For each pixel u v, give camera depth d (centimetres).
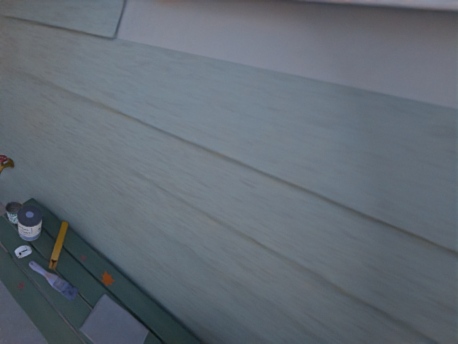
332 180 25.9
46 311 61.7
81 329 58.4
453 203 20.8
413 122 20.3
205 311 54.3
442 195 21.0
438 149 20.1
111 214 62.5
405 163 21.7
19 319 99.0
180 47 30.9
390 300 27.5
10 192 121.9
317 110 24.2
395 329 29.0
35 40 50.0
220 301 48.7
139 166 46.0
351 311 31.6
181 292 57.4
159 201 47.3
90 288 67.2
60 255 74.9
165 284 60.6
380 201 24.0
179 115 34.9
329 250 29.6
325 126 24.4
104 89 42.7
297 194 29.4
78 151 59.2
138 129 42.2
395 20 18.7
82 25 39.1
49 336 57.3
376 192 23.9
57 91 53.4
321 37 21.9
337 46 21.5
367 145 22.9
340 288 31.3
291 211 30.7
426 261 24.0
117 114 44.0
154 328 60.2
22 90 63.6
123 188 53.3
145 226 54.9
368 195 24.4
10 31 54.7
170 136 38.3
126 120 43.2
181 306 59.9
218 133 32.1
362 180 24.2
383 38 19.6
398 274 26.0
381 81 20.7
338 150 24.5
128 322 60.3
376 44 19.9
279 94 25.8
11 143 88.0
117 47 37.1
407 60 19.3
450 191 20.6
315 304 34.5
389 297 27.5
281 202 31.1
